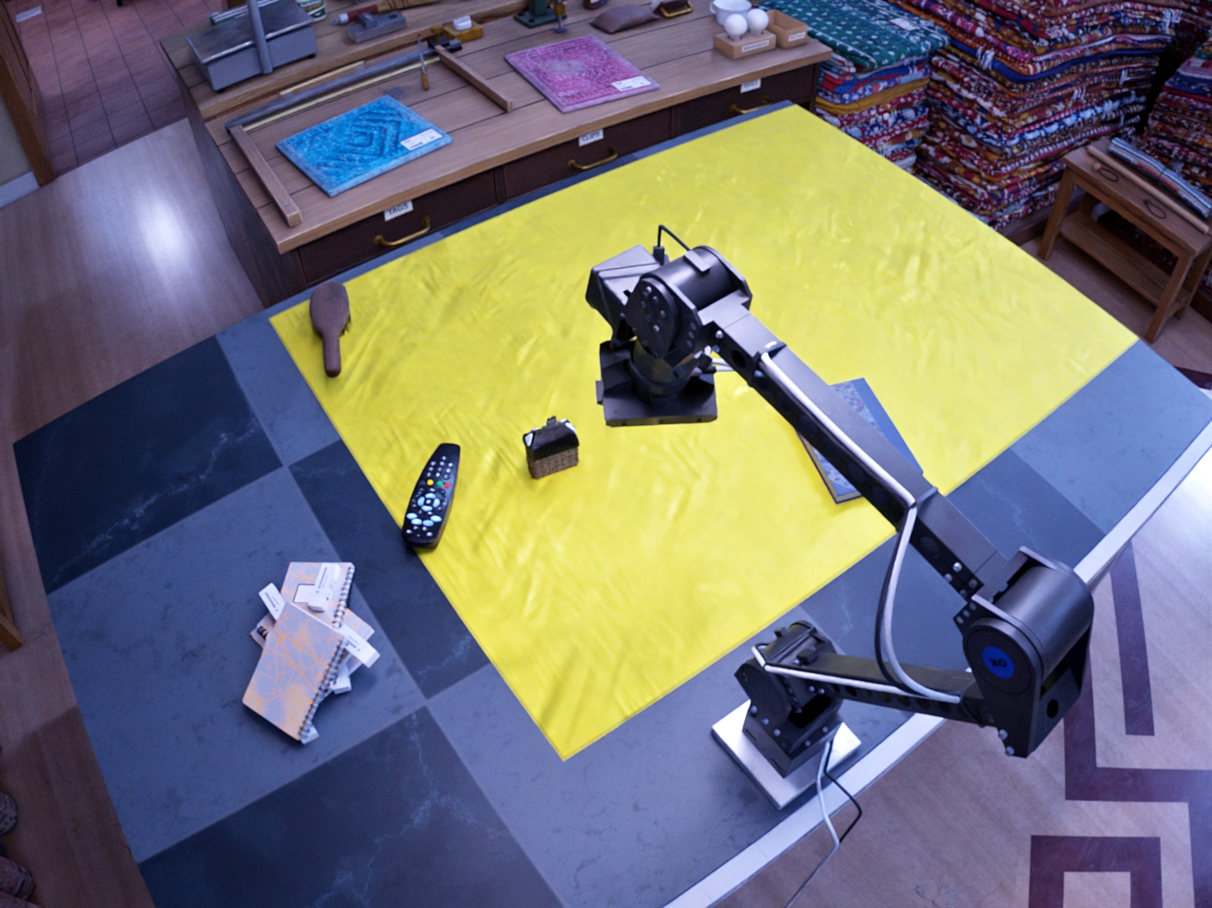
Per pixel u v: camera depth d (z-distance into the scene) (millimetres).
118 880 1587
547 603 1225
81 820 1667
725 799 1044
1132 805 1674
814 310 1601
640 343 818
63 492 1350
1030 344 1549
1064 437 1406
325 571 1187
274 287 2177
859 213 1797
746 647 1179
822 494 1338
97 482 1364
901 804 1729
